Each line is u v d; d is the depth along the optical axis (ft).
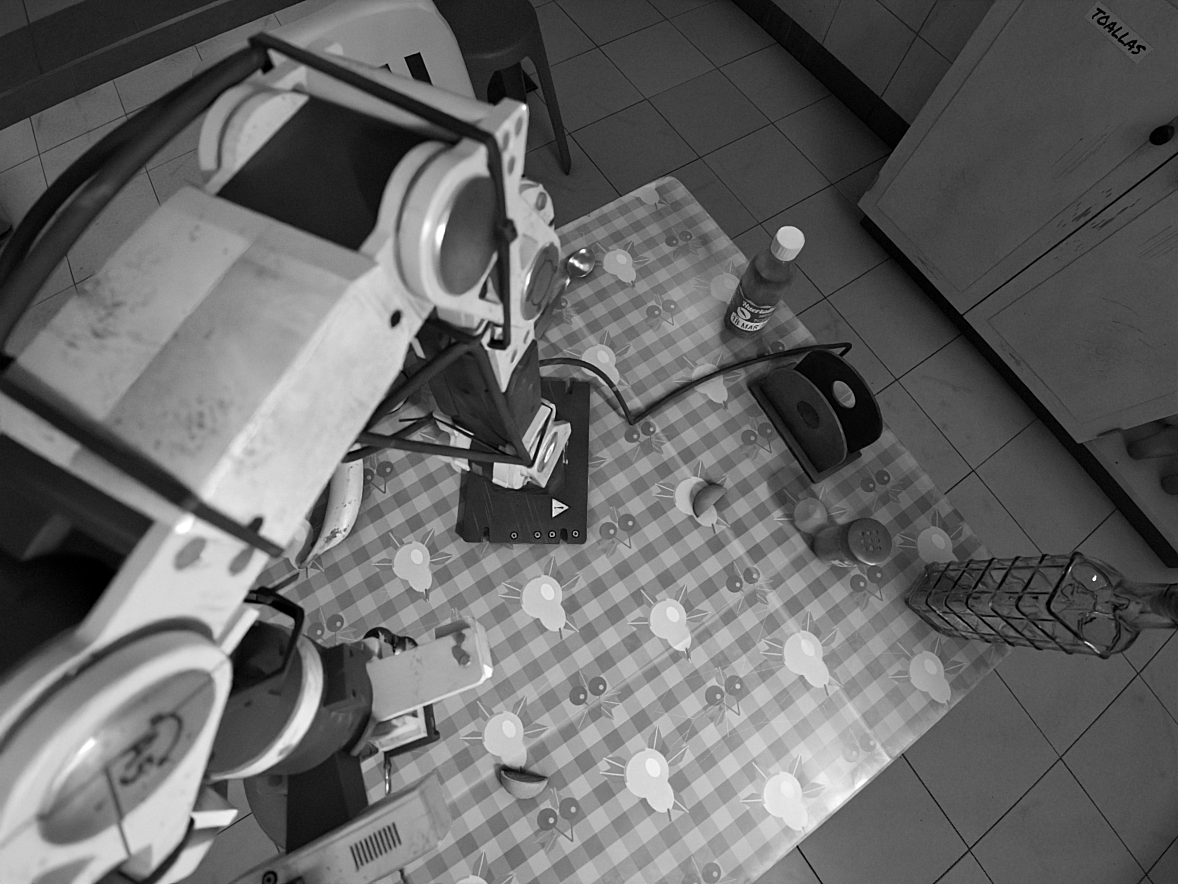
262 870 0.590
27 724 0.255
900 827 3.450
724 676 1.531
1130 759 3.607
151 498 0.320
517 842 1.374
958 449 4.389
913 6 4.519
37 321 4.531
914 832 3.441
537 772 1.433
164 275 0.383
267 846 3.299
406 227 0.415
